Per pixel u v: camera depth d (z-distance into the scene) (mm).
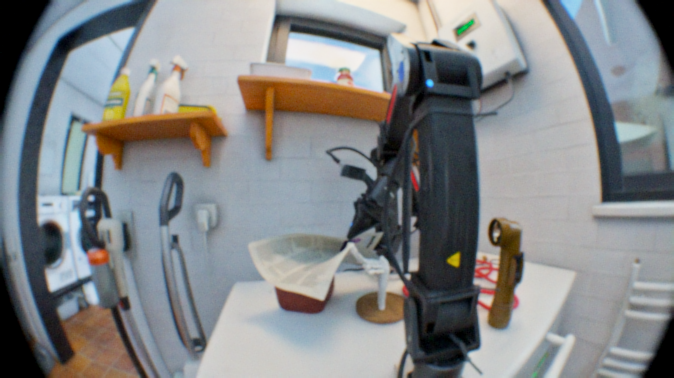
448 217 155
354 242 422
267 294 441
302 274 326
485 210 730
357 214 415
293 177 677
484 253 661
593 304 246
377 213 373
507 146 616
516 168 586
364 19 904
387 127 358
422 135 180
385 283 361
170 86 430
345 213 741
